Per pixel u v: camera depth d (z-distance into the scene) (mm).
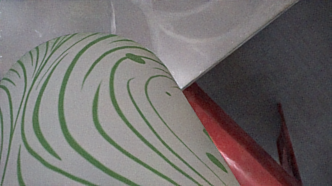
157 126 199
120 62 229
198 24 523
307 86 1328
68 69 224
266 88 1321
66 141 193
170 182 177
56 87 217
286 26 1304
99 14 515
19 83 231
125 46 241
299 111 1335
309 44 1314
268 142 1340
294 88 1326
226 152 860
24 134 205
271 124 1335
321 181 1364
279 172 899
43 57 236
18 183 188
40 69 230
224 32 526
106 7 515
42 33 514
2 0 507
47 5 511
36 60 236
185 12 520
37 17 511
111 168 180
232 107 1322
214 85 1312
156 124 200
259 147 909
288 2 526
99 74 220
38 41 515
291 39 1309
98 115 200
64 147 191
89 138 192
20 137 205
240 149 863
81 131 195
